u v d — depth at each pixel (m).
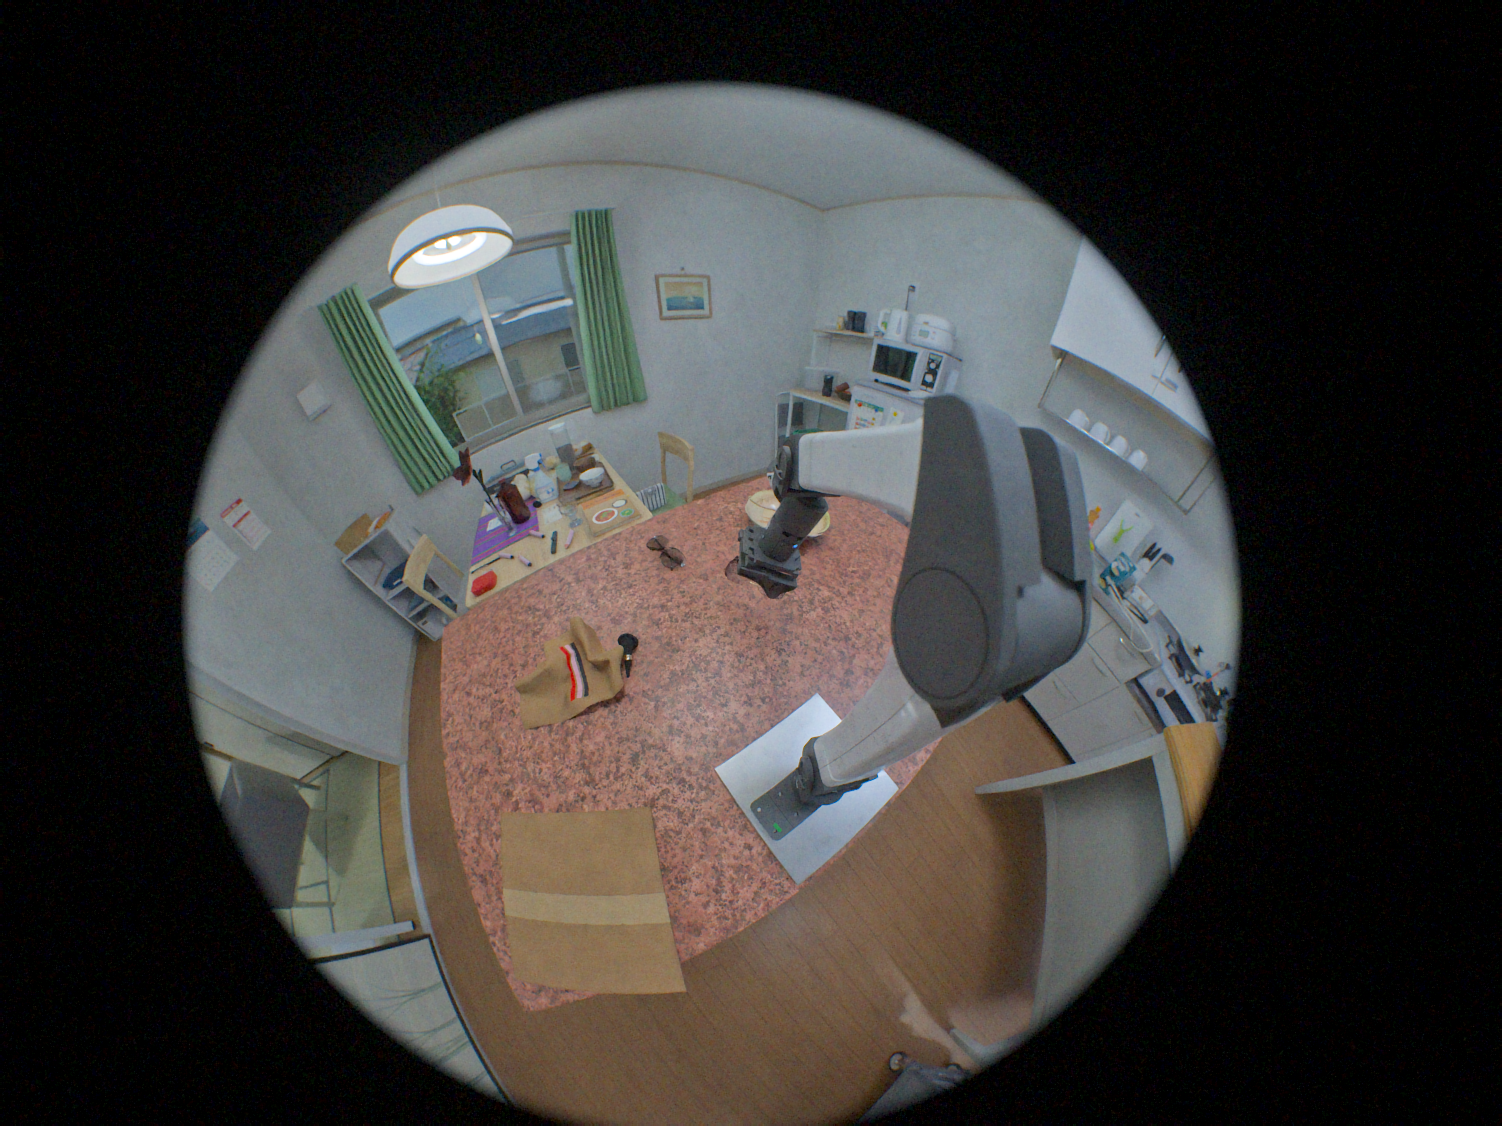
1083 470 0.584
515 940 0.207
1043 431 0.057
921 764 0.366
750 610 0.583
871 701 0.173
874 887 0.685
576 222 0.501
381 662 1.066
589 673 0.503
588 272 0.746
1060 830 0.440
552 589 0.654
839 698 0.456
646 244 0.757
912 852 0.738
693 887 0.290
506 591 0.663
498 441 1.245
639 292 0.974
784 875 0.294
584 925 0.242
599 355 1.149
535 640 0.560
